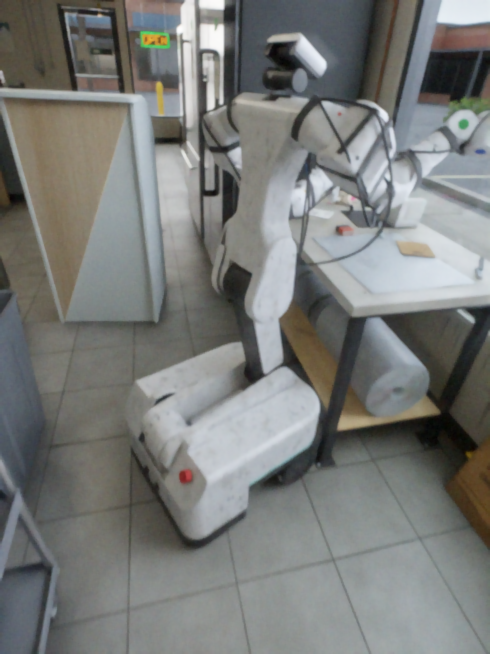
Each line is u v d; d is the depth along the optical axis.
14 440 1.323
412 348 1.910
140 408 1.336
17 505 0.846
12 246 3.223
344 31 1.853
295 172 0.957
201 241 3.502
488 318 1.298
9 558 1.215
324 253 1.367
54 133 1.743
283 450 1.244
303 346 1.894
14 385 1.341
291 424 1.241
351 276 1.220
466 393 1.588
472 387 1.554
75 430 1.647
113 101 1.638
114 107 1.701
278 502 1.413
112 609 1.114
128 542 1.272
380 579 1.212
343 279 1.200
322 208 1.824
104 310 2.310
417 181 1.053
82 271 2.155
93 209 1.950
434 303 1.129
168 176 5.506
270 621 1.106
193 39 2.577
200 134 2.358
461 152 1.053
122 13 6.620
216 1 1.831
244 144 0.963
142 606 1.123
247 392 1.288
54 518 1.327
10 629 0.944
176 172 5.736
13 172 4.022
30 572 1.051
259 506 1.397
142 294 2.266
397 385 1.435
